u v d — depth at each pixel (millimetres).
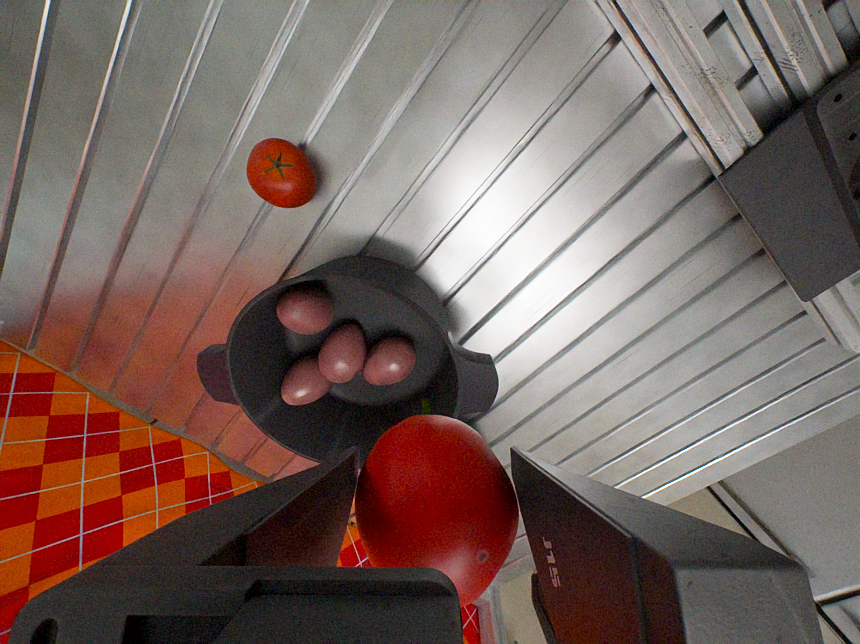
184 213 345
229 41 276
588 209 327
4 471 362
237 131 311
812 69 246
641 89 280
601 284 363
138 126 308
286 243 355
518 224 348
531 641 992
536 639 1011
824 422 442
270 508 63
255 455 519
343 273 264
